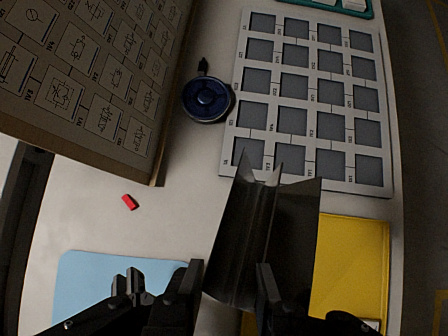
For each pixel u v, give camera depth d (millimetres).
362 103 474
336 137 452
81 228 396
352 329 76
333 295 385
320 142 441
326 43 509
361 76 492
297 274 138
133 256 390
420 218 1202
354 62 500
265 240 138
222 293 142
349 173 429
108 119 337
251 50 494
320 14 542
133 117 378
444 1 1695
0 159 419
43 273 373
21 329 346
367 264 400
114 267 381
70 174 419
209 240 402
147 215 408
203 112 431
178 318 78
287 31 512
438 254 1156
